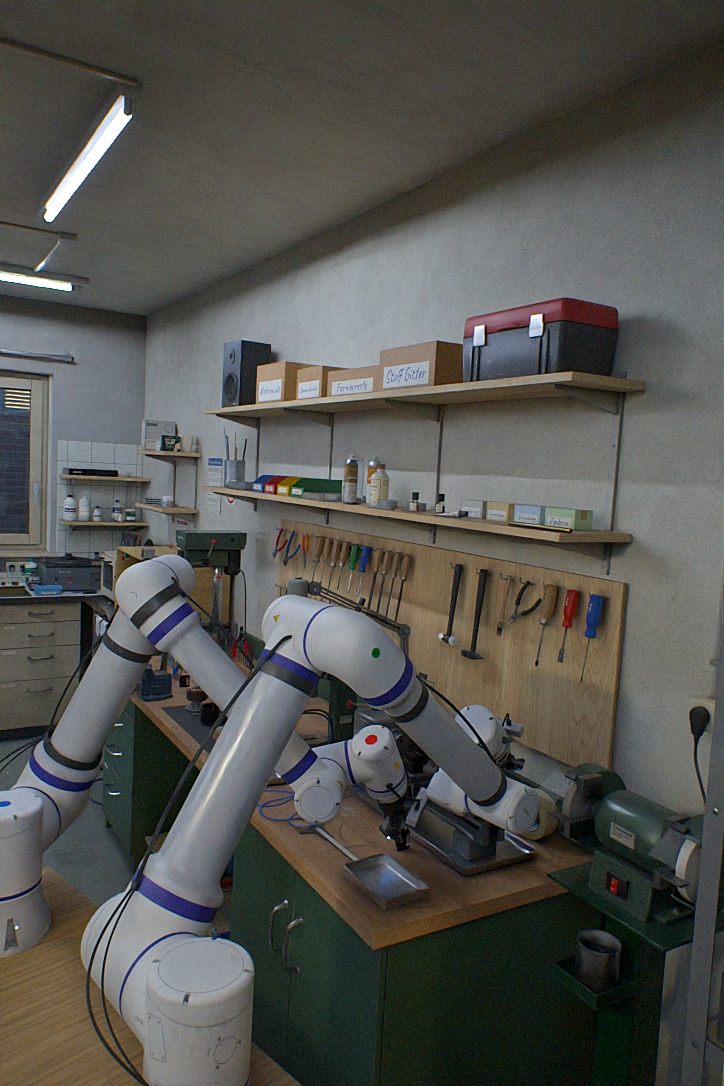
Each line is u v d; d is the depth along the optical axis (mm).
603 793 1748
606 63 1874
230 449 4200
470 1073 1840
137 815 3356
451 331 2567
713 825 1256
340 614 1399
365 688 1395
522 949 1883
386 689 1401
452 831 2121
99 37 1885
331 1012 1854
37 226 3480
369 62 1924
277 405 3107
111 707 1847
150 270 4165
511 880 1891
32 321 5157
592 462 2058
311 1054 1940
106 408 5446
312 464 3399
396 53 1877
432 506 2636
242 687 1433
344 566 3062
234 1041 1169
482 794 1628
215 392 4387
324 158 2529
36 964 1647
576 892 1659
